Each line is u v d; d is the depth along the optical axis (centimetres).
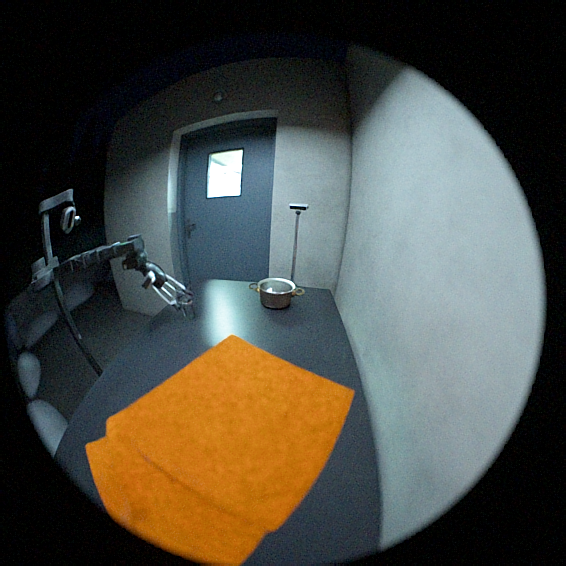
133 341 48.7
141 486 10.3
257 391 39.7
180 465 18.9
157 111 58.6
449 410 15.2
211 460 22.0
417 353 32.2
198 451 23.2
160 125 70.3
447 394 17.6
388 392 40.8
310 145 82.7
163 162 93.2
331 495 15.6
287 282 82.4
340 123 67.9
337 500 14.2
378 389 47.4
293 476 20.4
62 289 152.5
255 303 79.7
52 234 144.0
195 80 41.5
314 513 12.2
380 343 54.0
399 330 43.1
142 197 110.1
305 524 9.9
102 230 318.2
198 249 153.0
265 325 65.5
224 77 44.3
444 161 14.7
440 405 18.3
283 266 130.6
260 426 31.1
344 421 31.8
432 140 14.5
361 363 67.1
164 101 52.1
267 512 12.7
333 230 111.9
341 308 112.3
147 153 86.1
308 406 36.1
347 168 87.2
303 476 20.3
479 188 8.2
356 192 83.5
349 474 19.4
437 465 9.5
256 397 38.1
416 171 27.2
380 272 59.7
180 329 58.9
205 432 27.8
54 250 142.7
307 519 11.0
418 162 24.6
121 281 163.2
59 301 29.8
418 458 15.9
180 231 138.4
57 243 156.7
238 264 155.8
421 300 33.7
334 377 44.5
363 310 74.7
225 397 37.1
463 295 18.6
